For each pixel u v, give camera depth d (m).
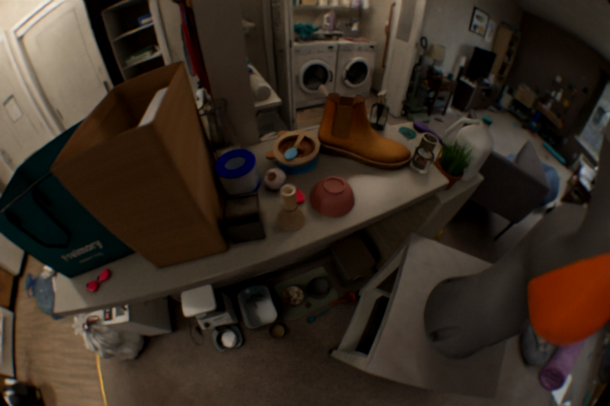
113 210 0.251
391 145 0.588
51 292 0.976
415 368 0.357
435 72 2.344
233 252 0.445
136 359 0.851
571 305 0.091
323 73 2.420
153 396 0.713
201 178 0.381
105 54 1.290
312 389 0.850
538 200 0.898
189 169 0.313
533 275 0.181
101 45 1.175
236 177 0.481
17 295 0.787
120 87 0.350
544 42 1.752
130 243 0.316
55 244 0.272
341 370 0.917
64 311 0.290
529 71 2.438
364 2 2.099
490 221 1.491
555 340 0.101
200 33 0.379
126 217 0.272
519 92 2.707
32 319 0.723
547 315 0.125
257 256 0.440
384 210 0.512
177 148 0.271
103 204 0.236
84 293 0.337
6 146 0.762
